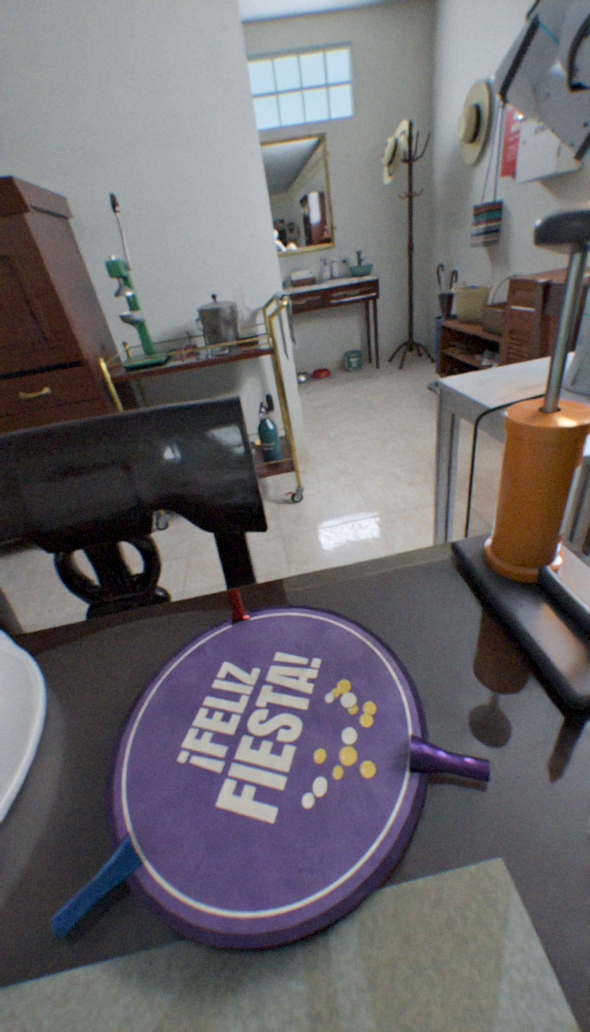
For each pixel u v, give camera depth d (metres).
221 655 0.347
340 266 3.708
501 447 2.211
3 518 0.492
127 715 0.313
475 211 2.680
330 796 0.249
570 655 0.298
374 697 0.299
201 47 1.484
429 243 3.703
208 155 1.642
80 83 1.484
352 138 3.251
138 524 0.518
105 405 1.653
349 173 3.365
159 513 2.135
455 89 2.871
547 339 1.247
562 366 0.287
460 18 2.668
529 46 0.724
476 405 0.753
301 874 0.220
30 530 0.504
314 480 2.198
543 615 0.330
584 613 0.312
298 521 1.883
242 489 0.478
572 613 0.320
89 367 1.573
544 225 0.242
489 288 2.721
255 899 0.214
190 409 0.455
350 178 3.383
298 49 2.961
